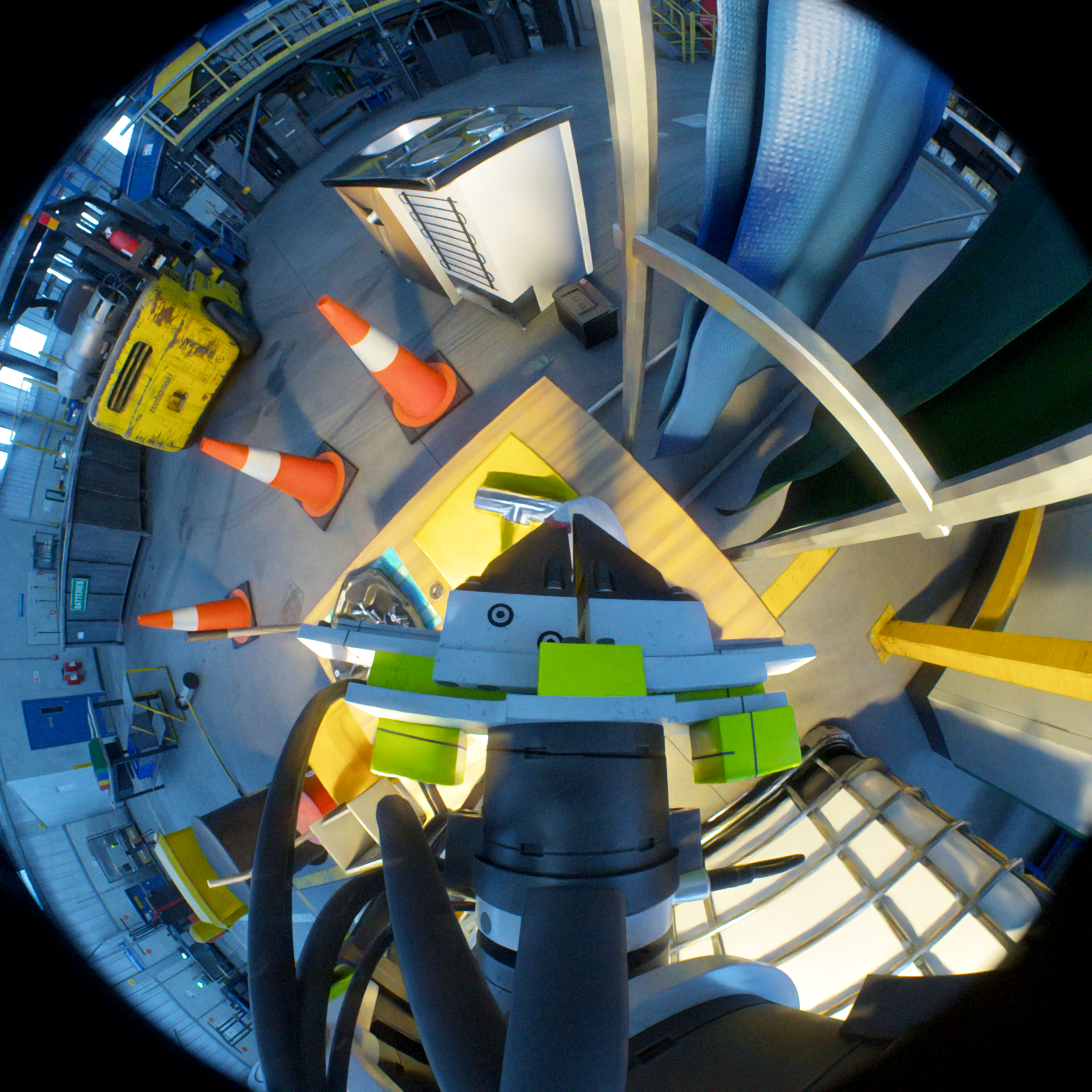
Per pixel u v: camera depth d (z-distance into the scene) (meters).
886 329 0.995
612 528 0.264
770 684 1.030
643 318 0.324
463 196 0.668
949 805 0.642
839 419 0.190
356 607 0.693
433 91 2.618
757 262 0.259
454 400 1.383
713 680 0.093
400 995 0.053
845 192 0.235
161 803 2.077
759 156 0.138
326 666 0.705
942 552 0.877
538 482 0.634
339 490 1.472
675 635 0.103
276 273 2.106
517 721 0.080
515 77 2.118
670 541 0.576
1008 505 0.079
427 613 0.657
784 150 0.120
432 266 1.207
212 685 1.675
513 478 0.645
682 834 0.073
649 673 0.094
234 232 2.509
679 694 0.099
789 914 0.405
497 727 0.088
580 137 1.537
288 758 0.062
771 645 0.119
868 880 0.320
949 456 0.244
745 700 0.090
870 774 0.607
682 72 1.529
